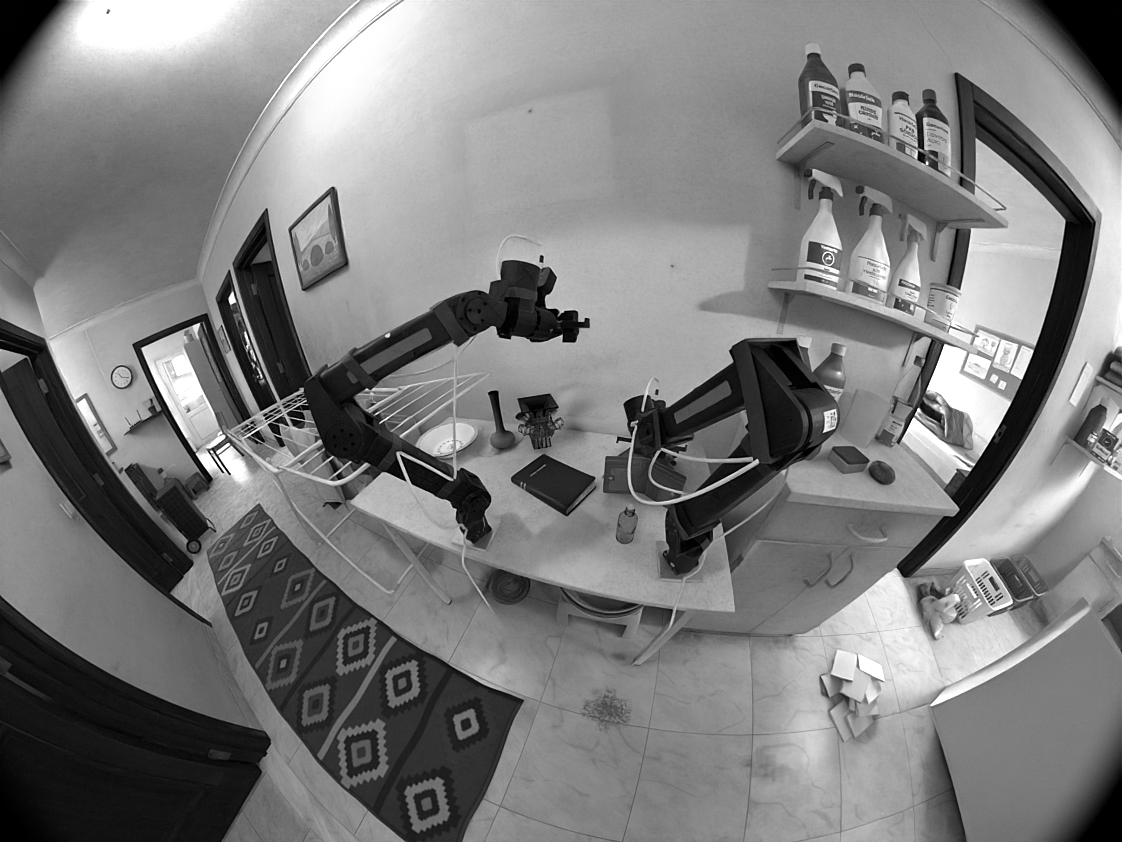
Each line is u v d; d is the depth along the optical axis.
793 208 0.344
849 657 0.523
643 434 0.455
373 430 0.313
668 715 0.621
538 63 0.285
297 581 1.063
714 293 0.541
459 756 0.527
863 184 0.212
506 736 0.602
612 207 0.502
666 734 0.564
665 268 0.551
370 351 0.271
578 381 0.811
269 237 0.782
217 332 1.758
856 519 0.364
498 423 0.782
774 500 0.447
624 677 0.771
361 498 0.652
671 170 0.404
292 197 0.634
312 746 0.413
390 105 0.385
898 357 0.380
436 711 0.660
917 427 1.186
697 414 0.316
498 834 0.302
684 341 0.638
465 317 0.322
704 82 0.232
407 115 0.412
